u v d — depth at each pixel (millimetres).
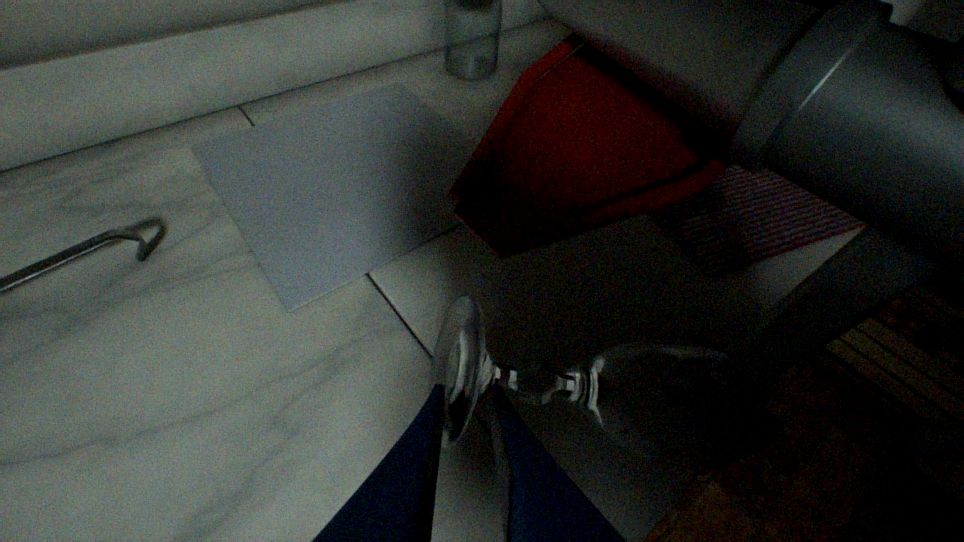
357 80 579
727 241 416
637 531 257
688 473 280
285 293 348
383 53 598
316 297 348
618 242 412
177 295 343
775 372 251
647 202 213
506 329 341
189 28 452
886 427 1220
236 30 469
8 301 330
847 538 1033
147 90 453
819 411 1239
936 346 1124
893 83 145
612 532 88
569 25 248
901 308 1201
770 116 167
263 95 532
